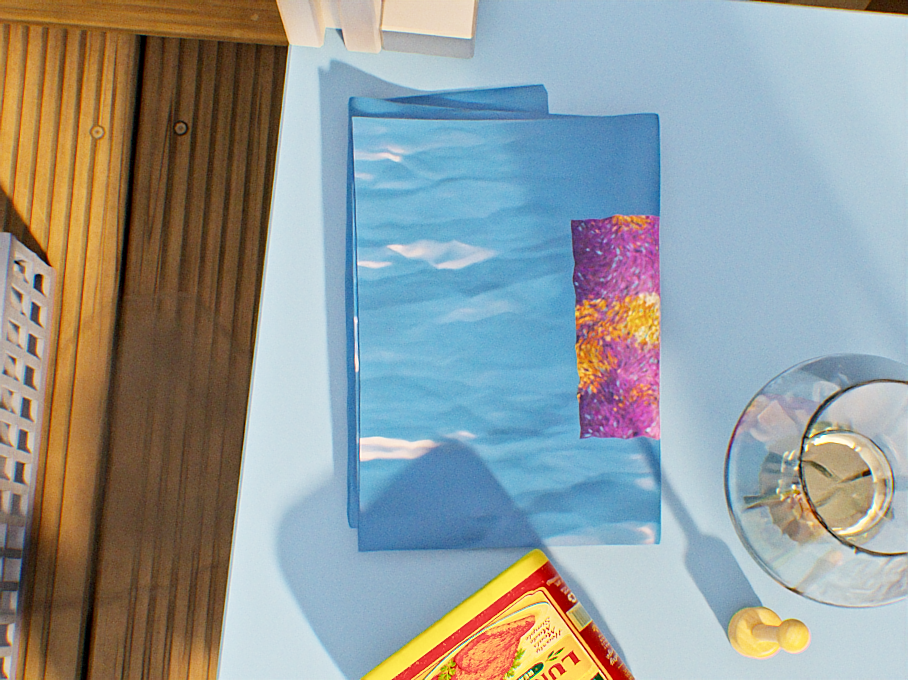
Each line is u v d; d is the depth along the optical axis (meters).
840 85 0.946
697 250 0.937
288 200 0.939
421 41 0.925
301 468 0.925
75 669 1.619
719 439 0.927
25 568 1.623
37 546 1.630
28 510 1.617
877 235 0.938
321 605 0.918
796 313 0.933
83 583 1.627
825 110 0.944
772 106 0.945
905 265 0.936
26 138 1.669
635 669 0.914
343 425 0.927
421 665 0.859
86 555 1.629
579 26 0.949
